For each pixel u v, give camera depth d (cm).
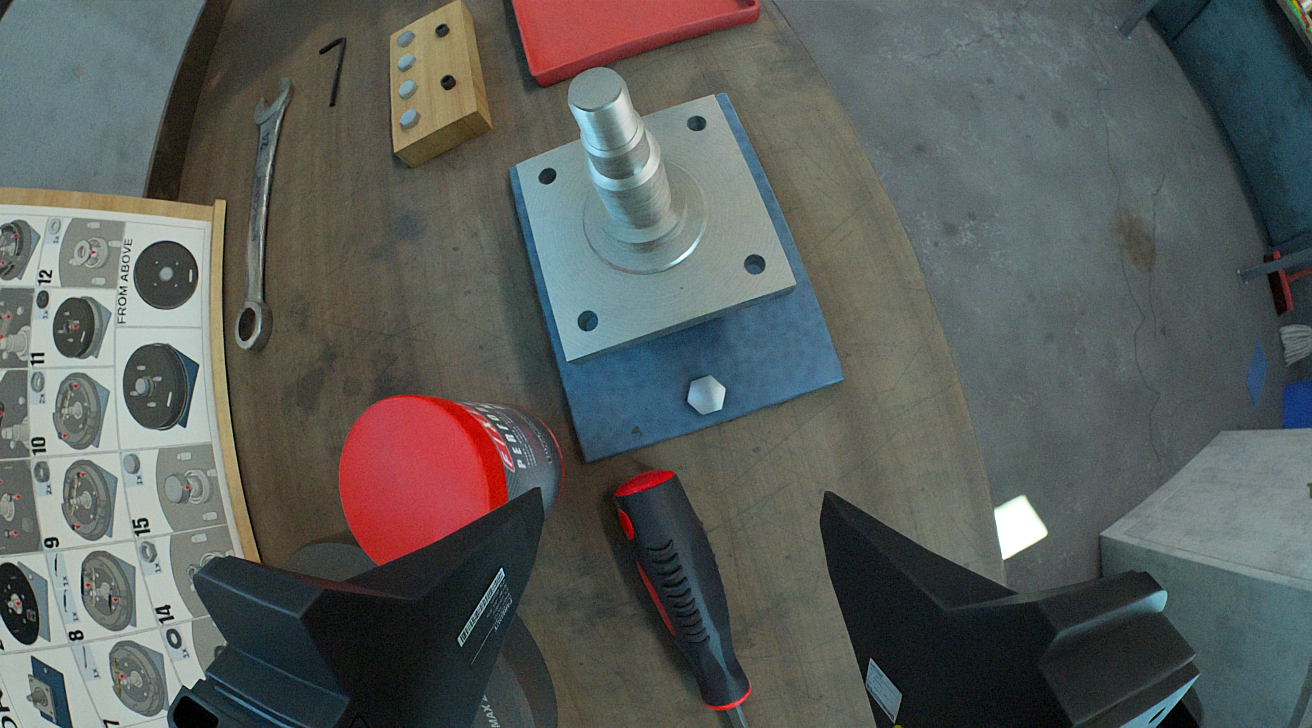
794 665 22.7
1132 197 101.8
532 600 25.1
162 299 26.1
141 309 24.1
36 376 14.0
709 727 22.8
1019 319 105.3
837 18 121.7
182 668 18.2
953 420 23.1
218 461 27.8
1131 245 100.7
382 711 5.4
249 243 30.3
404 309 28.2
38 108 12.9
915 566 7.6
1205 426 88.9
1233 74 72.5
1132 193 101.8
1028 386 103.0
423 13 31.8
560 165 20.1
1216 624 42.5
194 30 34.5
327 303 29.3
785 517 23.9
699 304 18.6
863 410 23.9
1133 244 100.6
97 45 18.9
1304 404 62.5
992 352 105.6
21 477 11.1
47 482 13.3
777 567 23.6
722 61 27.3
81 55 16.9
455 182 28.8
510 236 27.7
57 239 16.4
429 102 27.2
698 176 19.2
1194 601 52.0
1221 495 63.1
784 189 25.8
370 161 30.2
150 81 29.4
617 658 24.1
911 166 113.7
